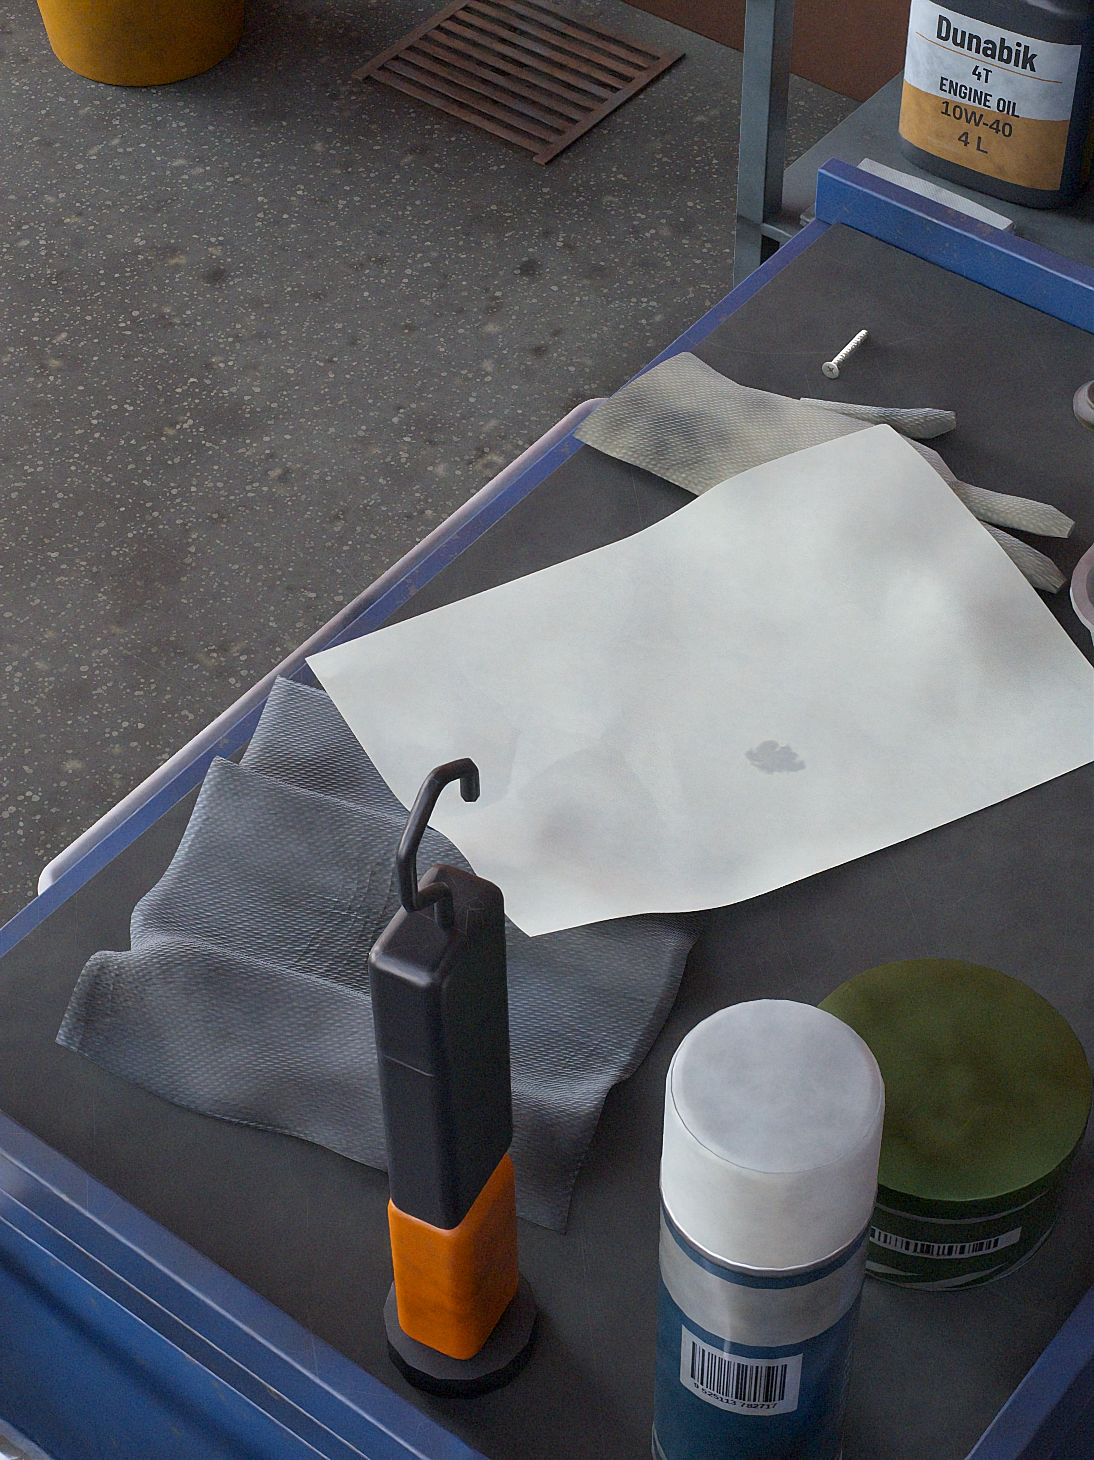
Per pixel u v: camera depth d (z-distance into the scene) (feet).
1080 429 4.249
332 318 8.954
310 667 3.955
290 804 3.670
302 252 9.187
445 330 8.907
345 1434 3.118
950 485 4.109
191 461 8.497
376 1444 3.074
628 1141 3.381
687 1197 2.618
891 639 3.931
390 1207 2.956
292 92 9.801
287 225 9.286
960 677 3.887
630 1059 3.456
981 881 3.650
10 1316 3.657
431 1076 2.699
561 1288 3.244
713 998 3.525
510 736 3.829
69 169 9.509
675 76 9.839
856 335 4.407
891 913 3.615
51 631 8.010
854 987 3.275
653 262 9.130
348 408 8.655
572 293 9.026
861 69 9.617
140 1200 3.332
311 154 9.553
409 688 3.894
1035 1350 3.182
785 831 3.709
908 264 4.527
